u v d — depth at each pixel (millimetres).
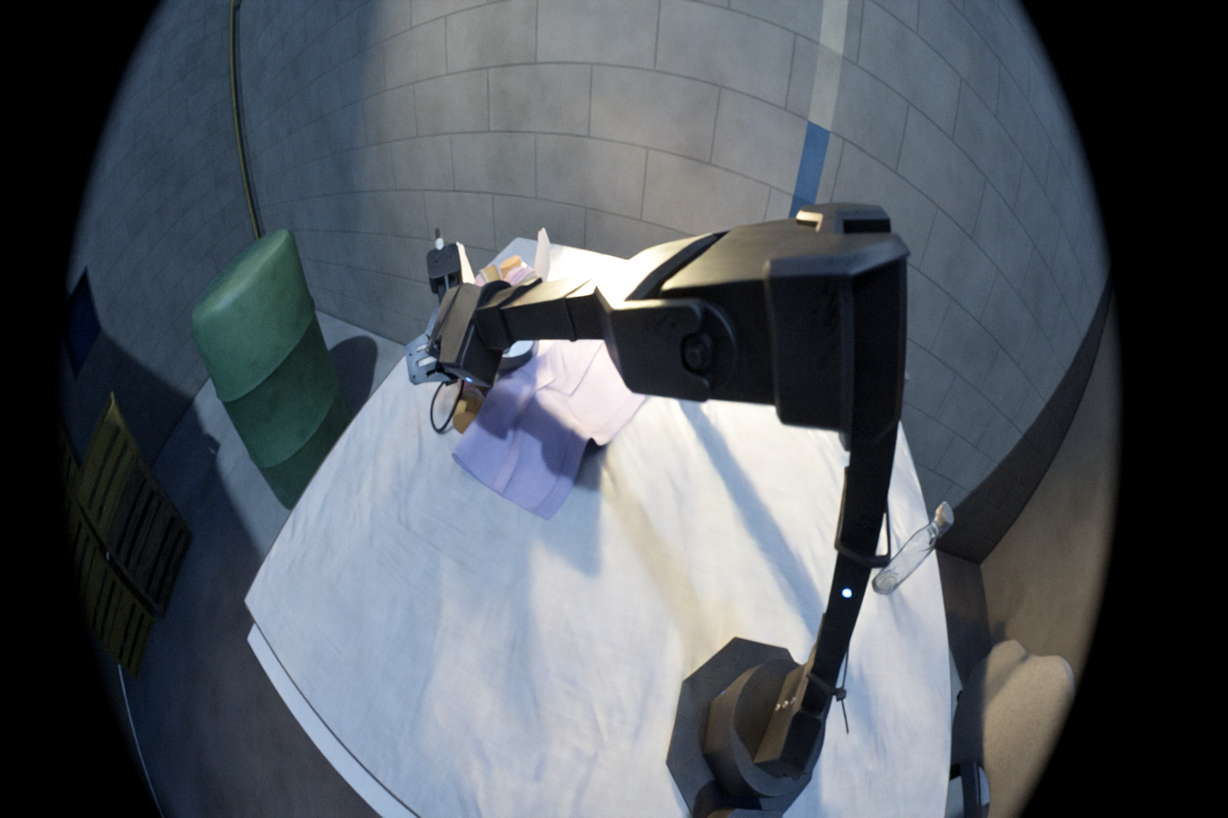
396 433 548
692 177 930
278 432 944
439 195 1273
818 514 492
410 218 1389
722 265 107
